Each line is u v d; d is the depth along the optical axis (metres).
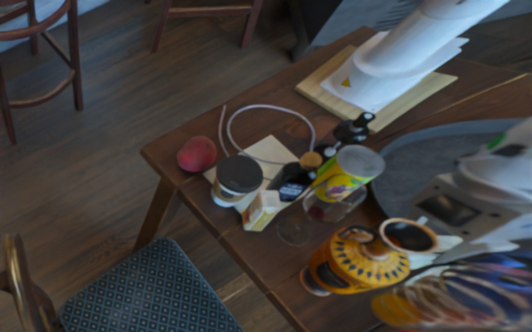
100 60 2.144
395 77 0.893
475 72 0.980
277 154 0.936
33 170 1.875
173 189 0.946
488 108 0.937
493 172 0.592
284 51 2.052
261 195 0.785
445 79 0.966
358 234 0.680
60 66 2.153
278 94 1.013
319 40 1.849
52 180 1.840
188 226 1.676
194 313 1.042
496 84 0.961
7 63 2.200
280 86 1.024
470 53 1.917
